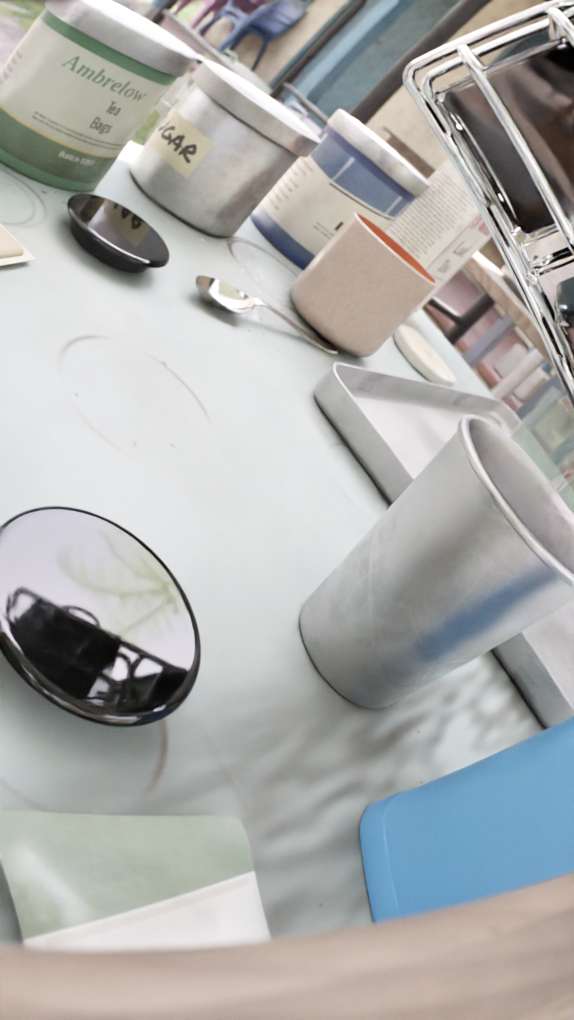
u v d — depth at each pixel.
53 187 0.369
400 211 0.567
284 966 0.054
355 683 0.242
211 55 1.220
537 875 0.160
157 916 0.131
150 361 0.312
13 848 0.127
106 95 0.331
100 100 0.332
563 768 0.167
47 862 0.129
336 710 0.242
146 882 0.138
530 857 0.162
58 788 0.154
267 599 0.258
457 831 0.182
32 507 0.208
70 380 0.262
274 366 0.402
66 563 0.183
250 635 0.239
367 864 0.198
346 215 0.550
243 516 0.282
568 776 0.164
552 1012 0.058
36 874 0.125
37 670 0.155
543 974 0.059
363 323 0.471
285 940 0.061
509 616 0.212
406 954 0.058
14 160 0.346
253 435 0.331
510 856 0.165
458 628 0.217
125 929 0.124
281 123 0.417
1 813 0.131
